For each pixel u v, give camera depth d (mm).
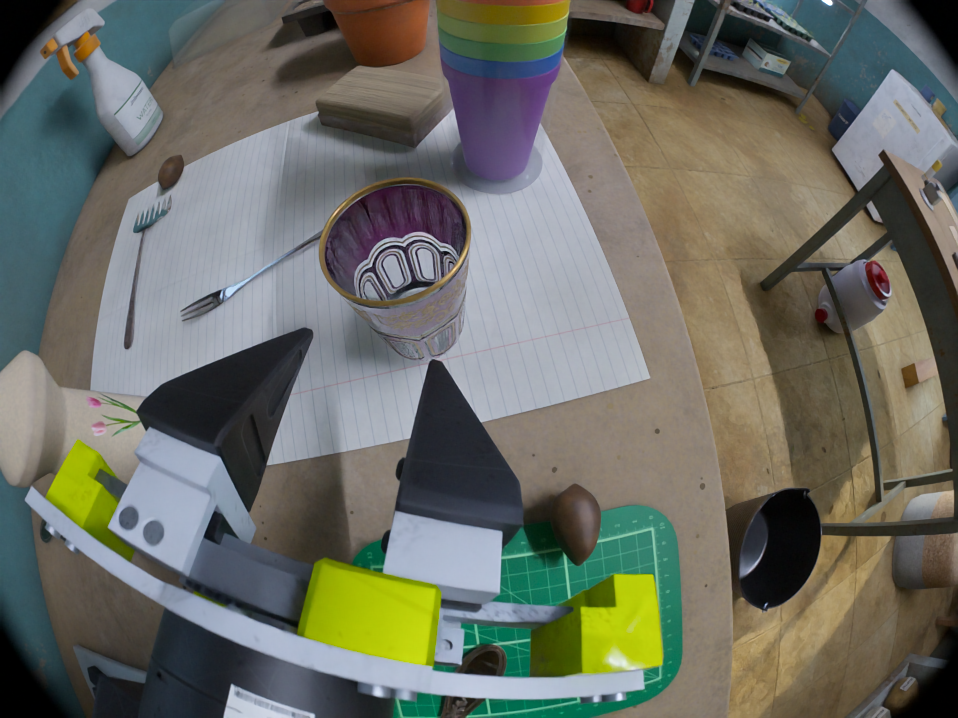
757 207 1321
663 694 155
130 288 234
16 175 146
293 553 183
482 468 87
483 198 251
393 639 51
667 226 1262
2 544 109
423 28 286
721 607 172
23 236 181
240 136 284
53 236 234
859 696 611
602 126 280
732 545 780
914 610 709
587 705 153
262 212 251
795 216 1324
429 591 59
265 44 352
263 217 249
